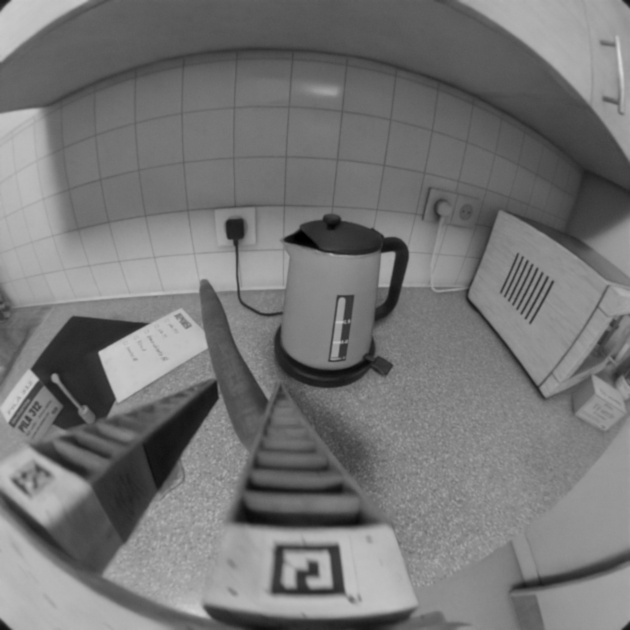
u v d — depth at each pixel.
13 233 0.331
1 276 0.375
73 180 0.336
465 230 0.583
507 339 0.484
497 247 0.502
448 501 0.251
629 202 0.319
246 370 0.165
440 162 0.465
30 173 0.272
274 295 0.588
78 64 0.127
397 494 0.265
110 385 0.341
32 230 0.355
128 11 0.074
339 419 0.354
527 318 0.425
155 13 0.100
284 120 0.382
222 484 0.261
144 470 0.070
